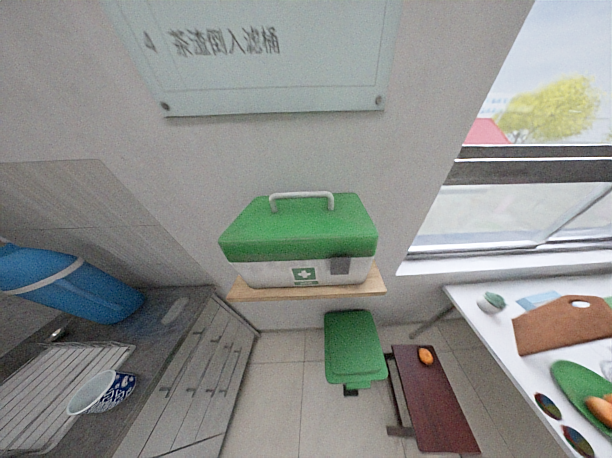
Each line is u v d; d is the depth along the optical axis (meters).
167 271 0.577
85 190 0.348
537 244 0.729
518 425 0.756
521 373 0.449
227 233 0.225
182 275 0.599
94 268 0.447
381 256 0.572
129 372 0.369
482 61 0.238
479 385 0.888
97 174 0.325
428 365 0.678
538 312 0.492
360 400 0.855
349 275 0.279
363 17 0.202
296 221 0.250
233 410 0.827
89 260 0.516
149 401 0.399
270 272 0.260
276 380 0.933
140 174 0.332
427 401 0.585
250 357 1.033
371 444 0.727
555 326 0.425
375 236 0.218
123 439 0.318
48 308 0.502
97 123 0.267
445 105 0.275
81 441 0.299
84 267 0.421
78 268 0.408
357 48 0.221
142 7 0.186
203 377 0.541
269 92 0.249
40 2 0.181
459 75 0.248
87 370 0.394
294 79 0.240
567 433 0.351
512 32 0.218
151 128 0.277
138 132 0.280
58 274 0.372
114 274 0.577
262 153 0.317
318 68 0.233
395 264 0.613
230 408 0.732
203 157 0.316
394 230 0.485
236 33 0.206
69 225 0.412
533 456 0.678
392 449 0.713
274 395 0.877
